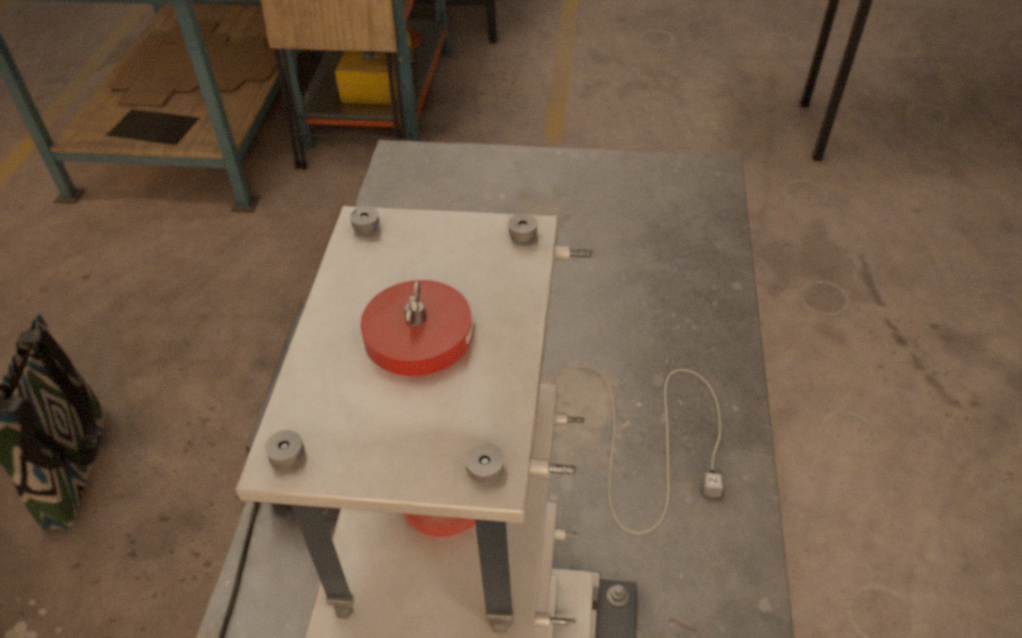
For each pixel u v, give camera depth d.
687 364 1.510
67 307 2.738
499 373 0.574
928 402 2.389
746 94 3.439
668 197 1.819
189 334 2.644
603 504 1.326
